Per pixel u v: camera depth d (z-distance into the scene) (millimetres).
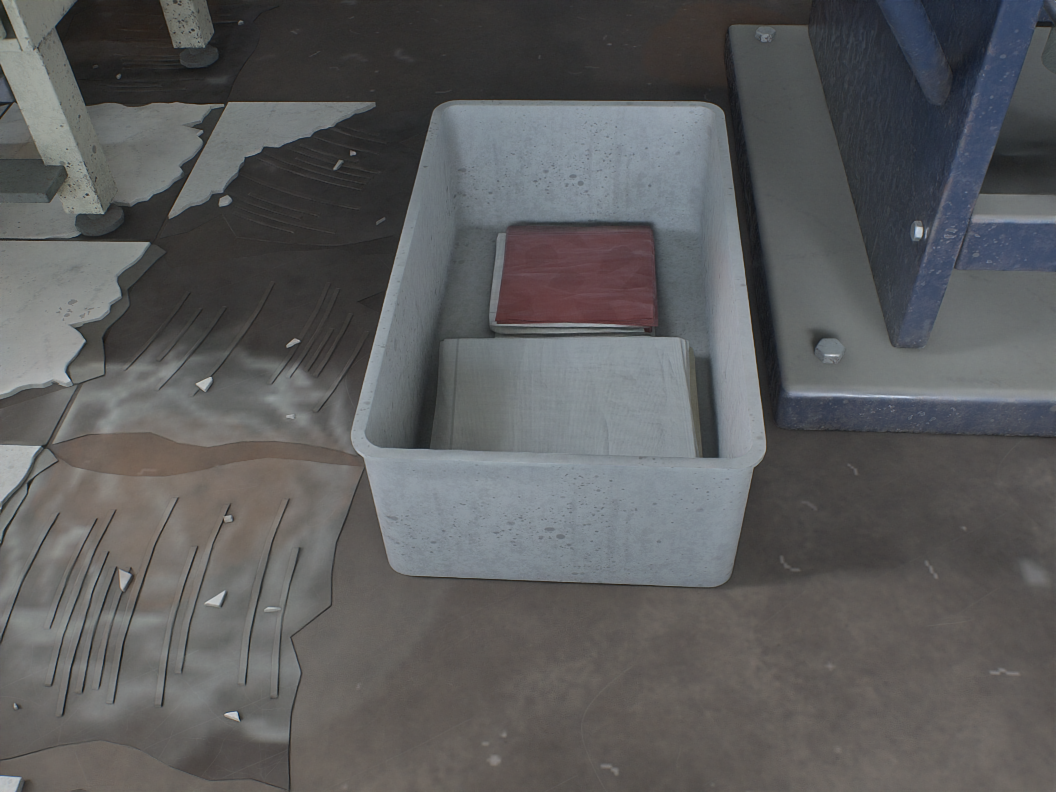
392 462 755
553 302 1065
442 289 1109
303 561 893
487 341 1000
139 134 1393
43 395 1050
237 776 758
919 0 704
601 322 1043
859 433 966
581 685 795
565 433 913
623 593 853
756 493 921
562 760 753
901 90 941
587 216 1182
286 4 1676
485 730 772
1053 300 999
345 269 1178
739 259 888
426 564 852
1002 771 734
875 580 852
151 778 761
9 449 991
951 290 1015
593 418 924
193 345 1096
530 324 1051
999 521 889
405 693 798
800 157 1189
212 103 1457
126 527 926
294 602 864
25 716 798
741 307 844
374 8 1638
